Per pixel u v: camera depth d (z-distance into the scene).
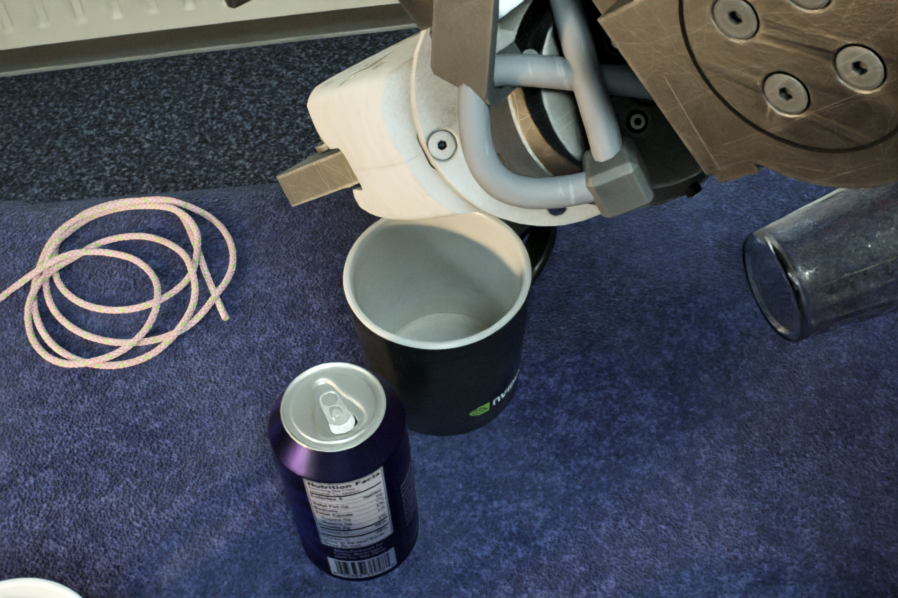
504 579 0.570
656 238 0.701
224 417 0.634
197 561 0.581
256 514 0.595
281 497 0.600
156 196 0.728
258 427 0.628
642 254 0.694
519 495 0.599
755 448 0.611
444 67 0.242
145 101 1.743
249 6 1.610
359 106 0.323
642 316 0.662
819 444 0.611
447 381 0.567
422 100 0.306
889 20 0.169
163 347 0.657
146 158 1.668
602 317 0.663
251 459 0.614
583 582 0.568
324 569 0.565
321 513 0.510
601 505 0.594
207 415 0.635
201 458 0.617
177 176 1.643
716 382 0.637
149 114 1.725
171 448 0.622
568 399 0.631
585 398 0.632
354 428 0.488
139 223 0.722
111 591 0.573
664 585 0.566
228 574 0.577
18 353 0.664
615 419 0.625
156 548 0.585
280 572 0.577
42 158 1.675
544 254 0.647
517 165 0.272
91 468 0.616
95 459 0.620
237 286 0.689
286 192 0.399
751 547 0.577
